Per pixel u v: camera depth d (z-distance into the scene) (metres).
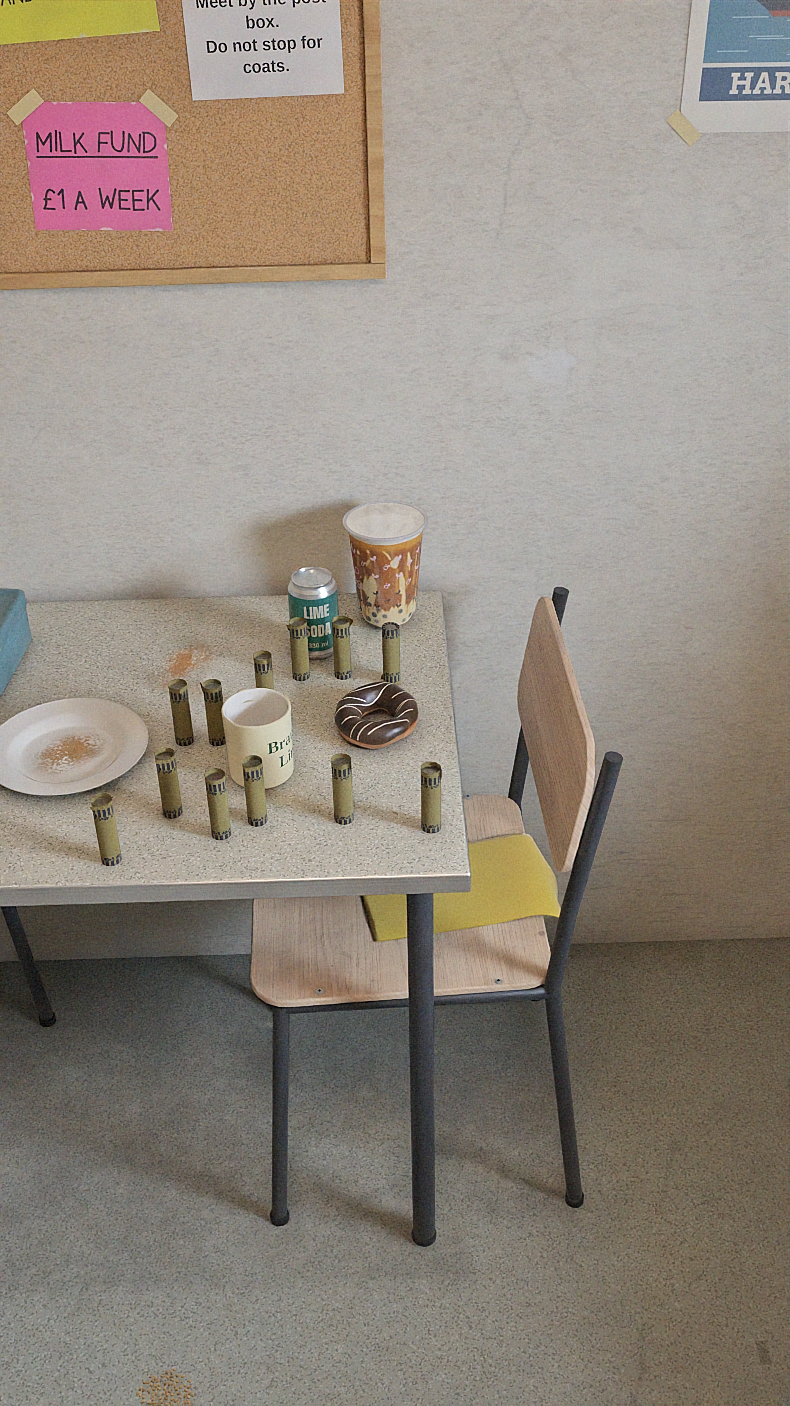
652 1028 2.315
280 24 1.619
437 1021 2.338
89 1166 2.115
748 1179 2.070
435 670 1.871
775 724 2.218
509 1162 2.104
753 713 2.205
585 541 2.025
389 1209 2.042
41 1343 1.883
